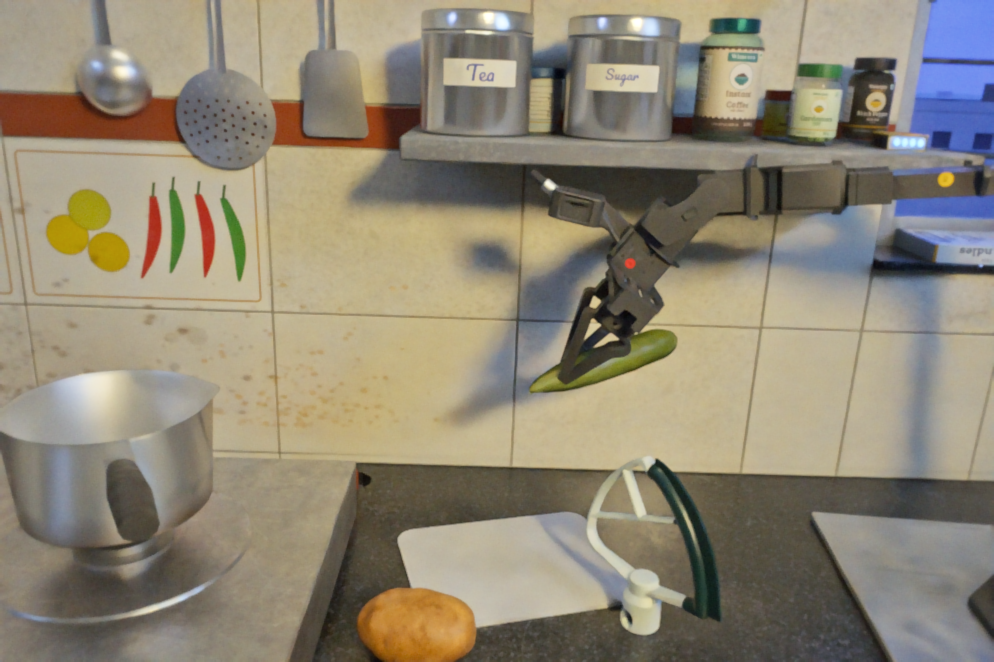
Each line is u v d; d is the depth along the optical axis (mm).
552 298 988
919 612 776
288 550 710
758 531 926
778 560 871
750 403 1032
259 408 1029
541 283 982
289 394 1024
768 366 1015
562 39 899
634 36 749
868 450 1050
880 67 843
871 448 1049
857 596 800
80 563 678
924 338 1005
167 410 752
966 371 1018
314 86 892
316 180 944
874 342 1006
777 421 1037
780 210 678
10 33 895
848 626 769
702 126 824
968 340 1006
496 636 738
